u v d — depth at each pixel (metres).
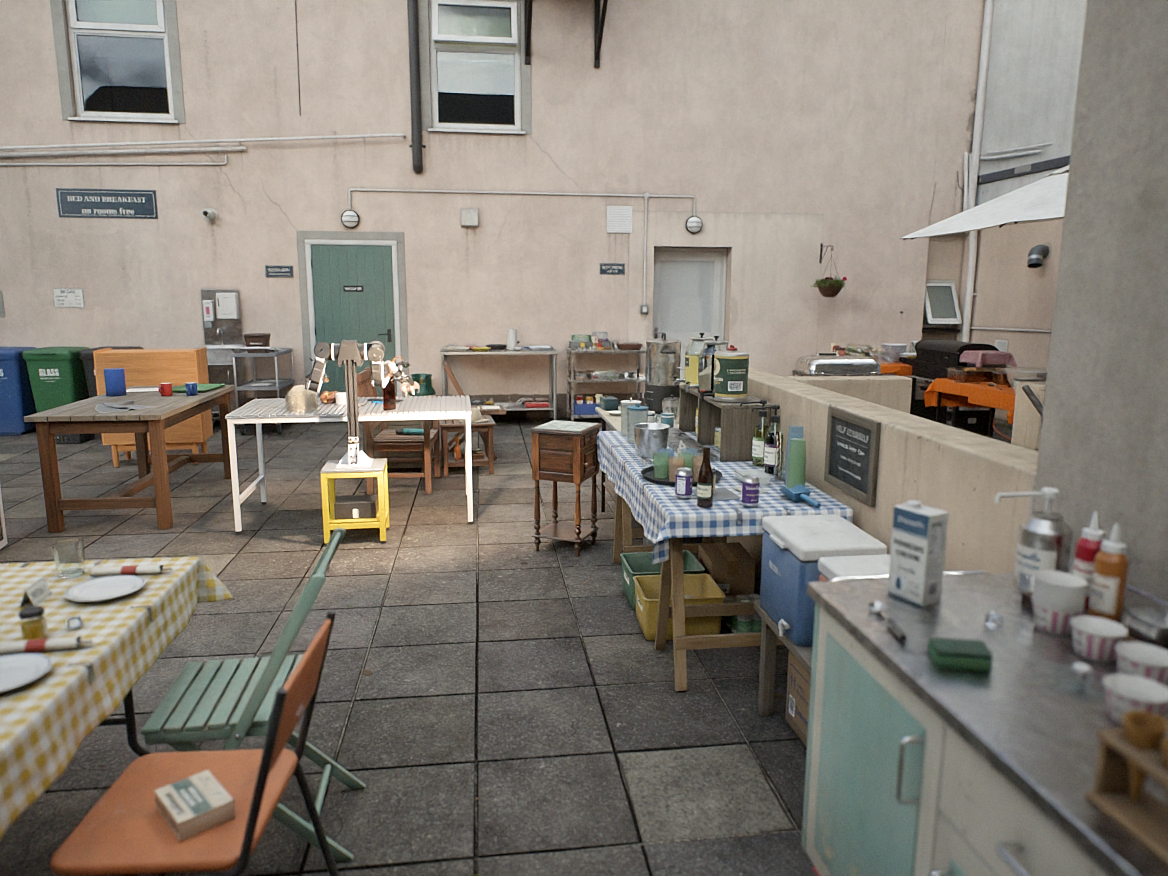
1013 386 6.528
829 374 5.966
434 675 3.317
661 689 3.211
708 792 2.555
